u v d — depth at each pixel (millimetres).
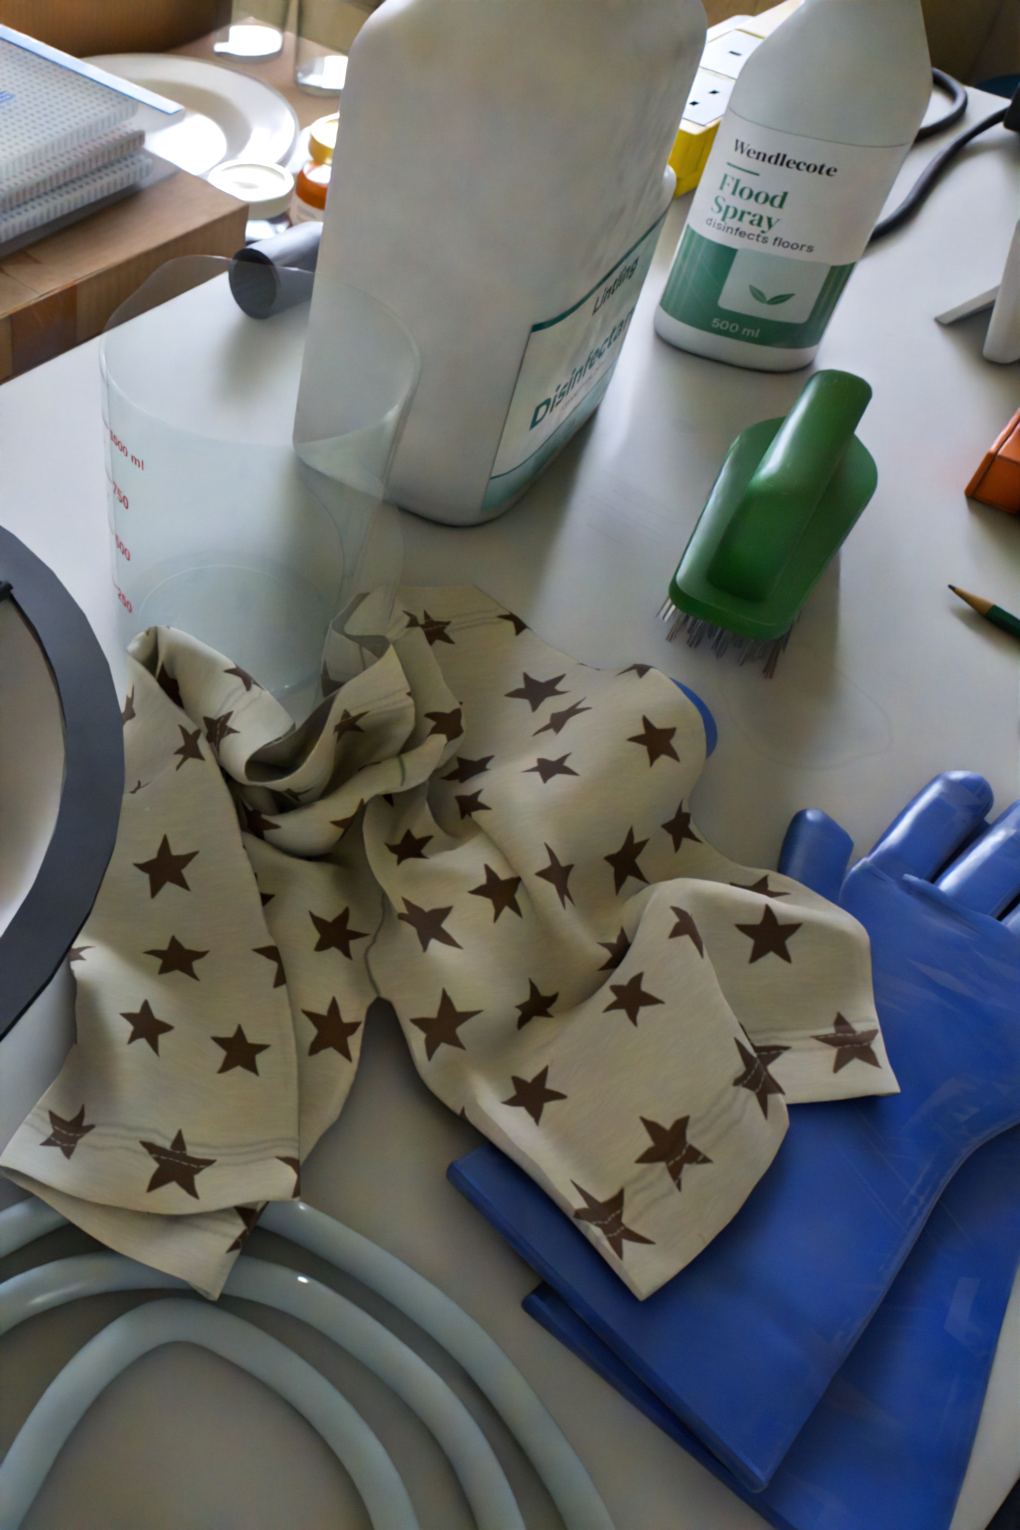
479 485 647
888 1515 383
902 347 760
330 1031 481
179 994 488
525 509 679
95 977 478
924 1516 383
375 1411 409
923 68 638
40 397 755
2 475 711
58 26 1282
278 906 507
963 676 596
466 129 544
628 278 644
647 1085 440
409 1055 485
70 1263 429
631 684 542
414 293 601
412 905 490
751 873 521
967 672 598
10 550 516
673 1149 430
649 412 728
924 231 840
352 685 517
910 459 695
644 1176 428
